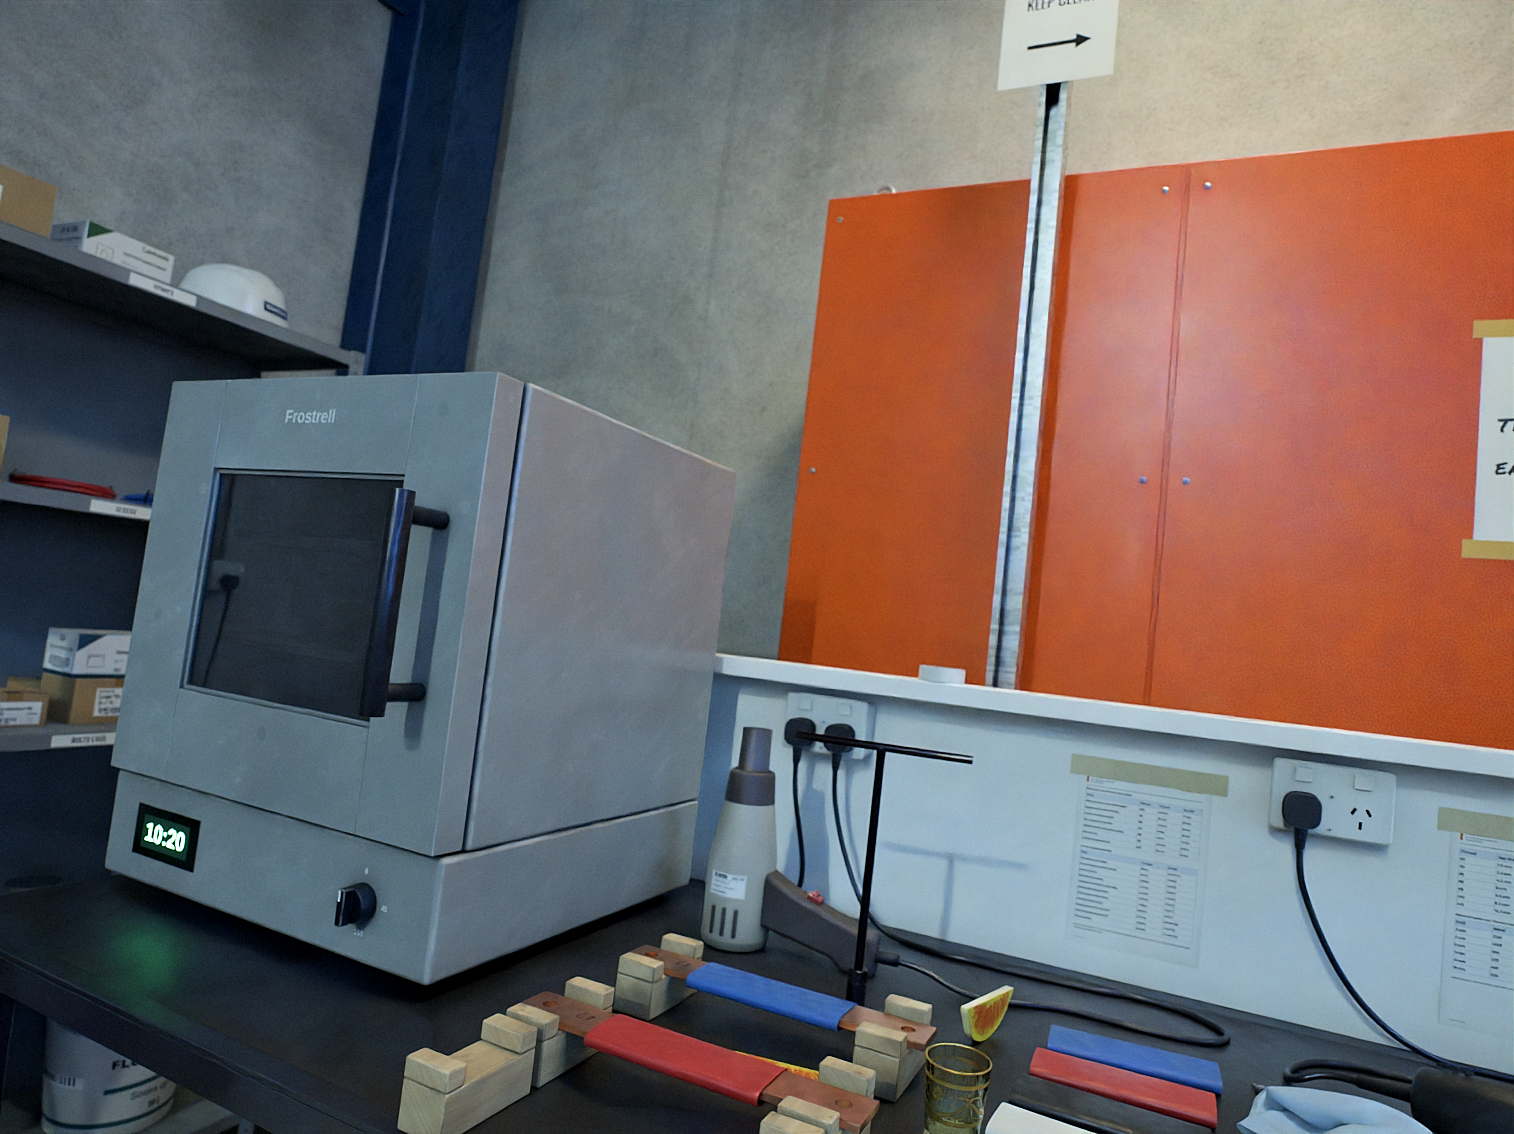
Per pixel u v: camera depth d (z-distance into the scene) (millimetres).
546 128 2551
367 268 2535
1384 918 959
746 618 2115
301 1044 710
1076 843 1095
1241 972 1008
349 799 852
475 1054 657
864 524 1527
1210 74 1824
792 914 1018
